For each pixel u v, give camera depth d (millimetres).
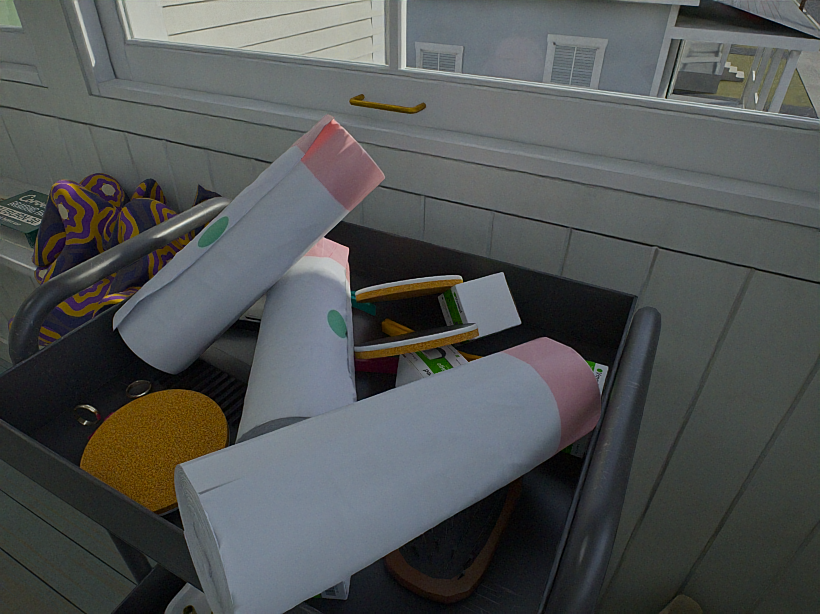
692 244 495
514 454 278
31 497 1192
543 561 321
